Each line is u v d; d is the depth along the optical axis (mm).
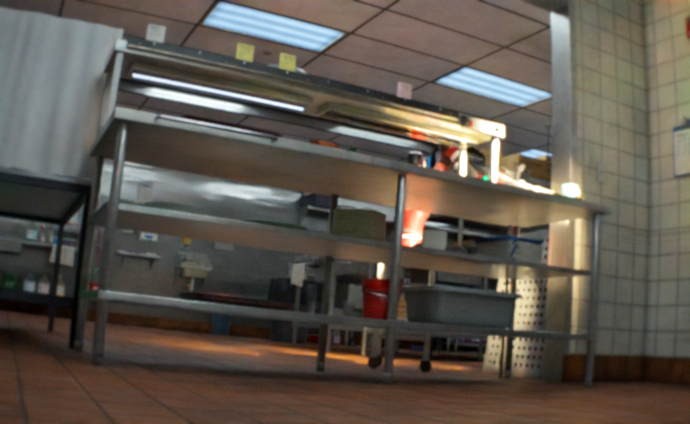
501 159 7174
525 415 1919
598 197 4017
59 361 2320
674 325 3894
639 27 4385
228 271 10013
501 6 5431
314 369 3552
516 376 4162
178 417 1381
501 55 6415
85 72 3178
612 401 2483
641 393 2944
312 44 6612
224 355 4122
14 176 3026
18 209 4242
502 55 6412
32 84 3055
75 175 3102
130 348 3731
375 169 2962
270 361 3952
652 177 4217
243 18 6124
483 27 5861
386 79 7359
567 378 3768
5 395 1326
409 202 3624
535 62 6481
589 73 4104
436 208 3727
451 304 3154
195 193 9925
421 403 2140
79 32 3182
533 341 4119
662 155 4161
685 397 2711
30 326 4878
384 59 6813
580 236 3919
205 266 9828
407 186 3243
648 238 4183
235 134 2658
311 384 2574
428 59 6708
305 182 3344
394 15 5813
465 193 3285
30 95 3046
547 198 3286
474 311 3210
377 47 6531
